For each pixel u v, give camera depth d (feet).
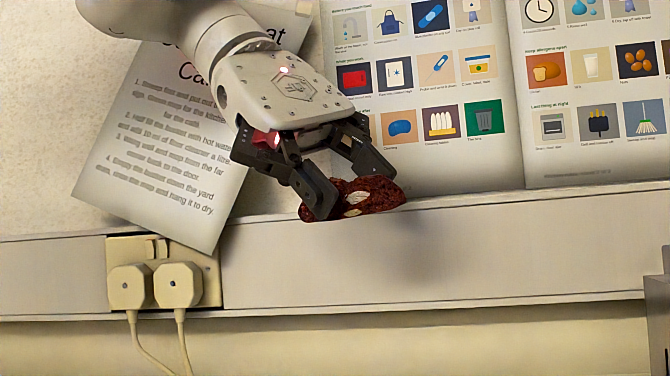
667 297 1.088
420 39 1.850
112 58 2.145
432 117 1.826
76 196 1.941
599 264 1.547
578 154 1.708
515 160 1.753
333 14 1.927
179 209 1.818
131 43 2.128
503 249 1.613
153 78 1.989
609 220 1.547
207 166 1.835
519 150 1.752
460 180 1.792
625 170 1.670
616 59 1.696
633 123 1.673
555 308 1.691
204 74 1.524
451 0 1.832
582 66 1.720
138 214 1.852
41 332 2.135
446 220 1.656
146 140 1.925
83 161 2.154
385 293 1.689
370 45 1.889
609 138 1.687
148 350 2.017
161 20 1.501
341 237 1.731
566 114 1.724
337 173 1.879
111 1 1.375
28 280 2.006
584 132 1.707
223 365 1.944
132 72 2.022
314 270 1.746
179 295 1.745
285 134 1.331
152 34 1.511
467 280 1.633
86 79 2.170
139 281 1.782
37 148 2.211
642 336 1.627
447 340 1.765
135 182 1.890
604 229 1.549
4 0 2.296
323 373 1.856
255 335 1.920
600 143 1.693
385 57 1.874
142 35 1.489
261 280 1.787
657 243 1.513
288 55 1.542
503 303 1.599
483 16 1.804
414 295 1.668
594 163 1.694
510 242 1.609
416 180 1.825
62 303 1.965
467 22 1.815
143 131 1.939
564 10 1.743
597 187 1.554
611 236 1.543
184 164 1.860
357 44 1.900
